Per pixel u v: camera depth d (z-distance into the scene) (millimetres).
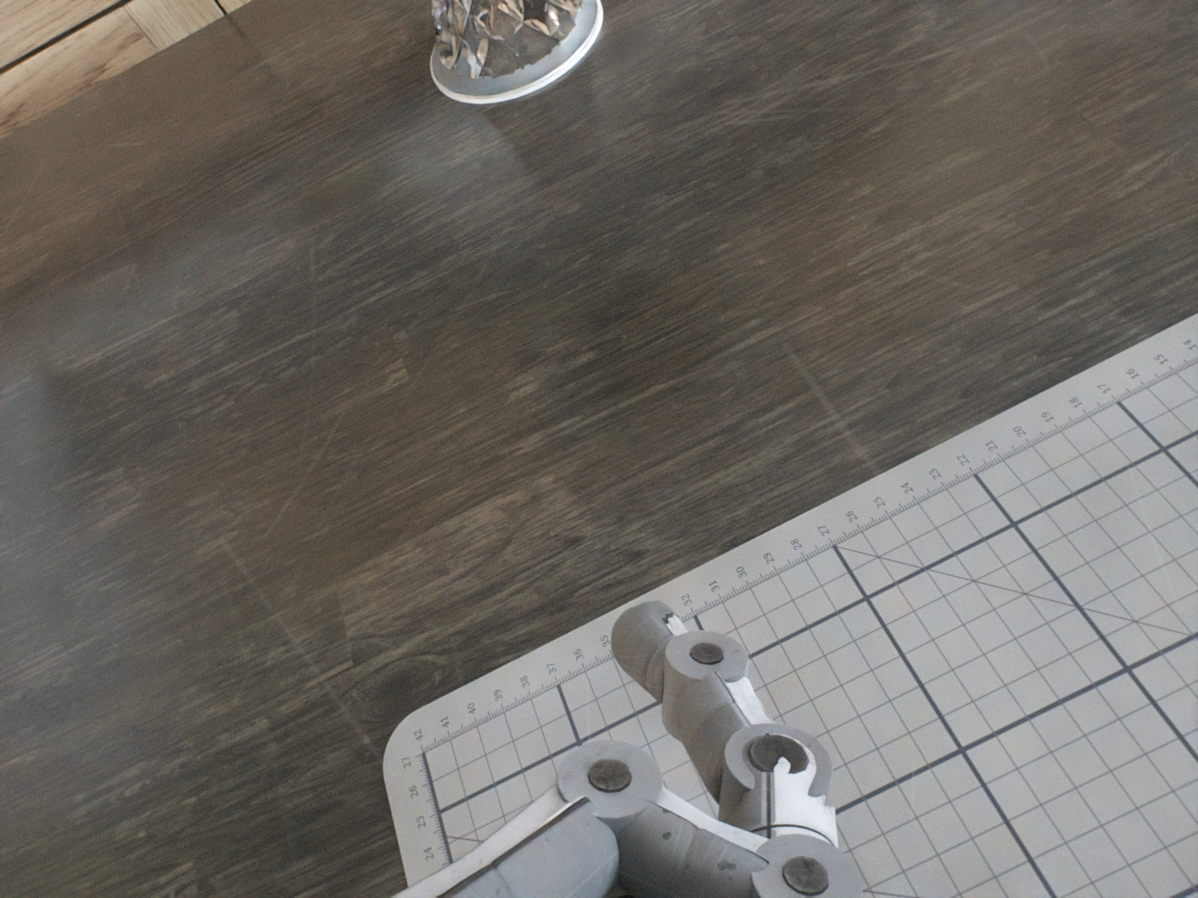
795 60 406
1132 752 231
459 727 290
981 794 236
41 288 498
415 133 465
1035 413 285
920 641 260
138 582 367
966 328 311
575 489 326
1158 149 324
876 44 395
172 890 294
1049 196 328
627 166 404
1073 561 259
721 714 176
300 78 527
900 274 330
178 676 337
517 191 418
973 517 274
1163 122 329
